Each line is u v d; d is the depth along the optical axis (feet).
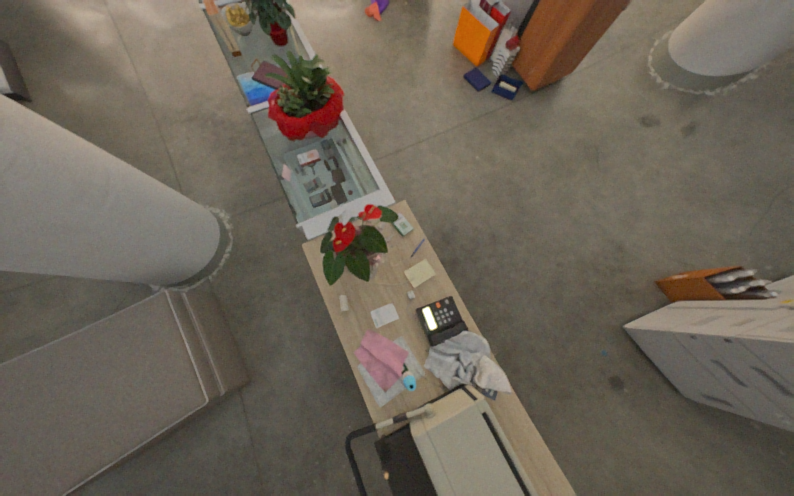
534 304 6.484
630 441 5.666
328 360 6.089
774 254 6.863
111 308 6.468
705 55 7.816
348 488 5.376
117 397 4.517
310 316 6.394
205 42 9.072
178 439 5.656
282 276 6.699
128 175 4.621
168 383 4.603
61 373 4.653
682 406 5.876
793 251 6.882
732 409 5.206
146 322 4.922
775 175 7.476
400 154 7.840
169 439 5.660
